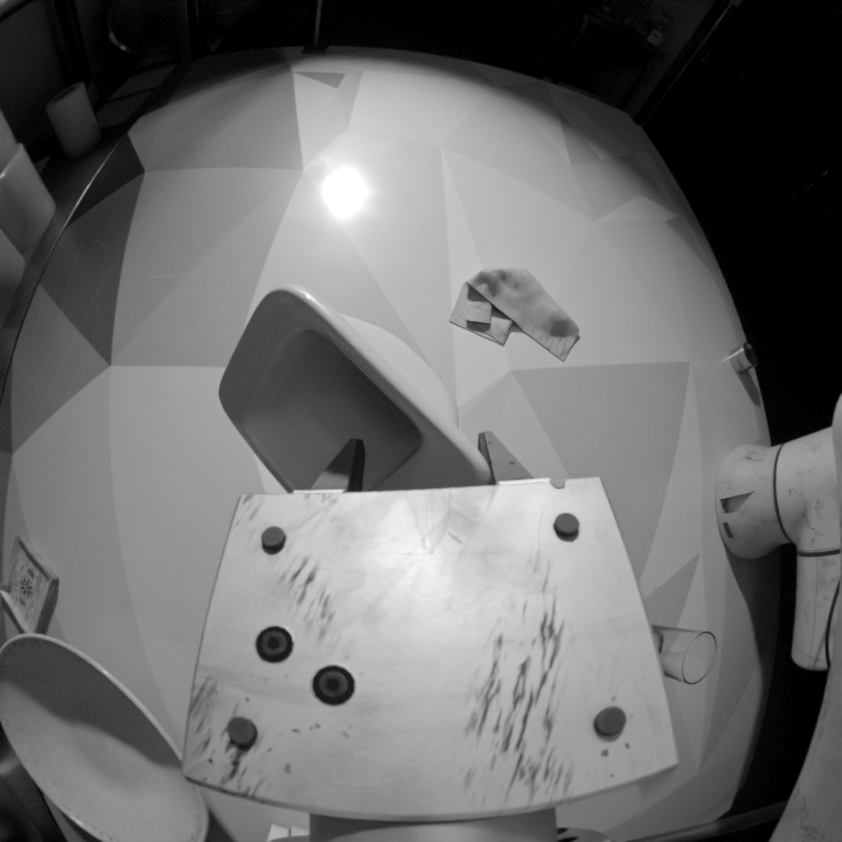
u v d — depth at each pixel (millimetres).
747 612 467
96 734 236
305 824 280
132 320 405
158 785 234
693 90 1313
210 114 532
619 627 66
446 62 723
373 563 82
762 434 573
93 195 439
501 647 67
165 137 499
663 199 708
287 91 583
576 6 1075
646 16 1112
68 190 474
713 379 571
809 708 1232
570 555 80
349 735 54
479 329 491
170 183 471
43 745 180
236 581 78
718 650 439
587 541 82
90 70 545
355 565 82
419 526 89
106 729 244
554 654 64
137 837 165
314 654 67
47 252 435
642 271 600
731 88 1250
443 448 124
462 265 516
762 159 2469
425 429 124
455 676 63
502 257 535
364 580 79
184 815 209
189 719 53
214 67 591
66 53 377
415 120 605
